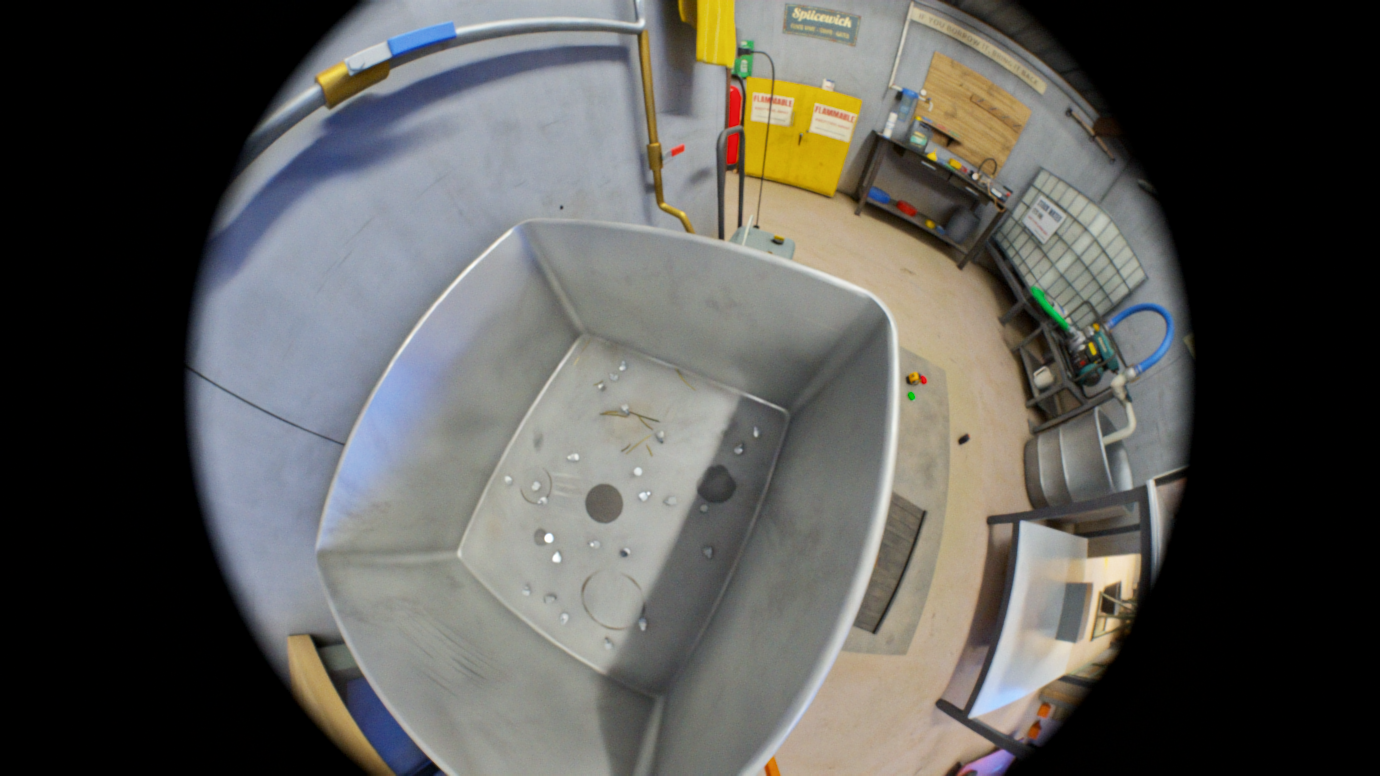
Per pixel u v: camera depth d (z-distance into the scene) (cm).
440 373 21.6
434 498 23.1
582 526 31.2
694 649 22.8
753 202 192.7
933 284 147.7
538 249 28.0
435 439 22.6
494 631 18.1
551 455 35.9
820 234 169.0
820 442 21.3
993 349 118.1
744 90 57.0
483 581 25.8
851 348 20.7
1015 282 111.1
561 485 33.8
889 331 14.9
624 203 45.4
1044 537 38.8
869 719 34.9
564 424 38.2
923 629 52.9
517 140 19.4
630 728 12.4
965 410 98.5
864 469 12.4
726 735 6.6
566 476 34.5
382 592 10.2
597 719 12.3
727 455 35.6
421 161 11.2
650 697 18.8
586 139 28.3
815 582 11.2
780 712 5.7
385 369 15.0
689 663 20.9
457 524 27.4
